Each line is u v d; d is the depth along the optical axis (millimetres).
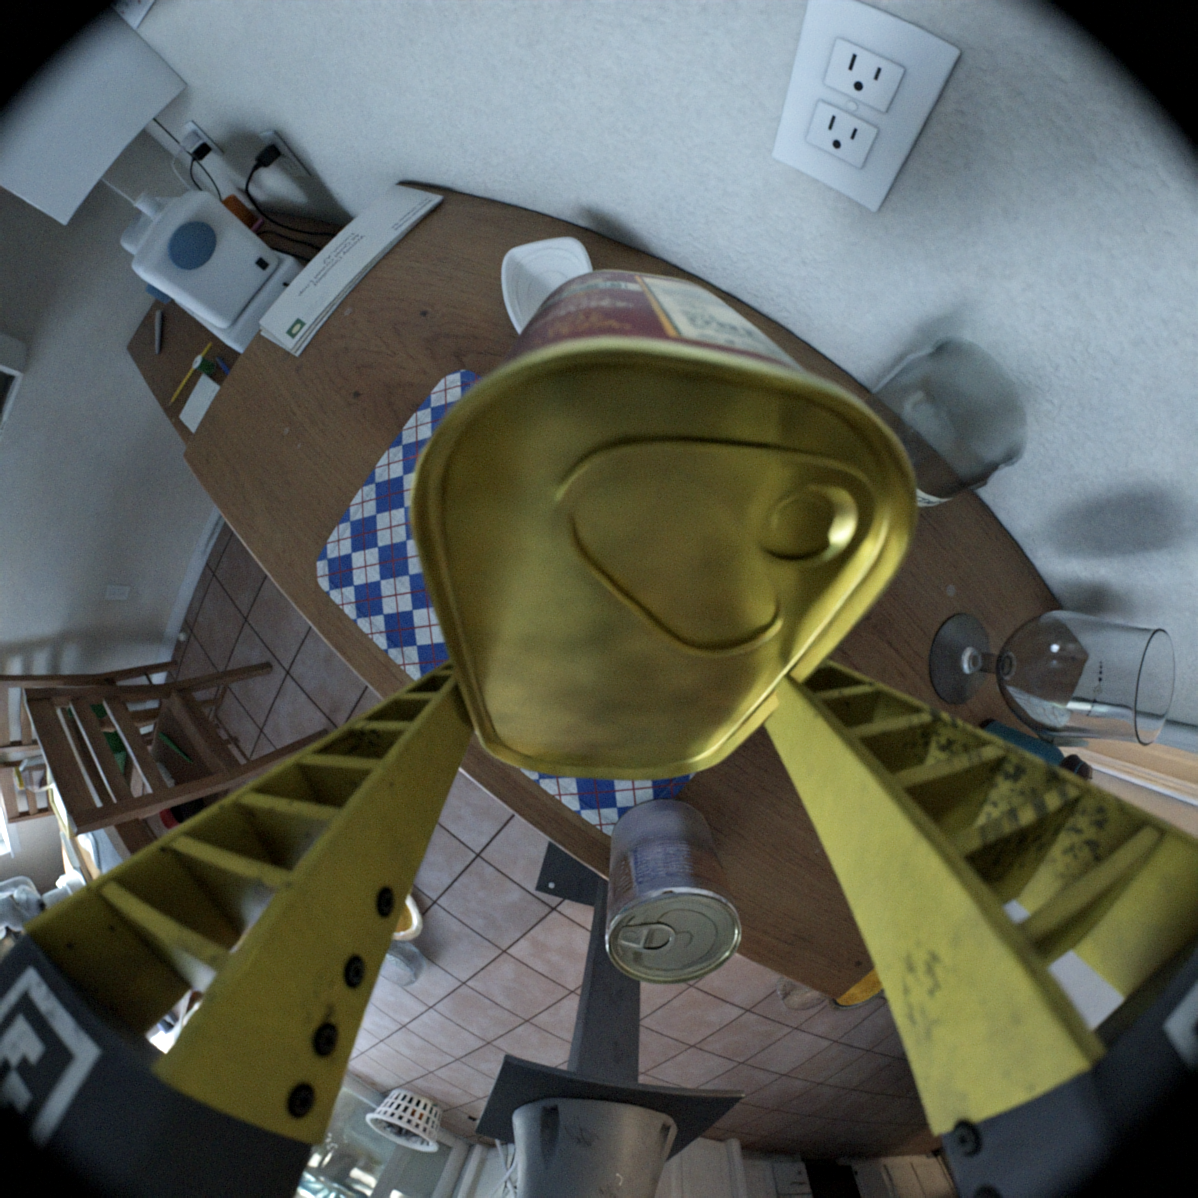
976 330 149
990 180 68
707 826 270
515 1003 1219
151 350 578
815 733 54
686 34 81
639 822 258
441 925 1252
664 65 107
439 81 159
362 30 97
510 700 78
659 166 191
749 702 76
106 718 817
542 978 1207
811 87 82
